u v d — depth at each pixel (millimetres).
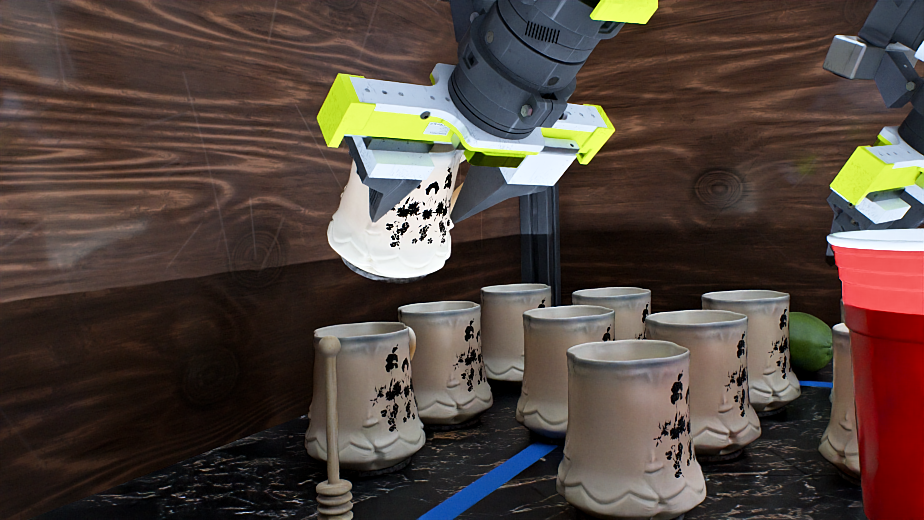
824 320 965
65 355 529
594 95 1078
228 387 651
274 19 692
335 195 765
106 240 554
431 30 906
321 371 566
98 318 550
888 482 364
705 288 1029
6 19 494
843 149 941
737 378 570
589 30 405
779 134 973
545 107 433
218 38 639
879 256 349
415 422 583
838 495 504
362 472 564
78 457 538
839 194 588
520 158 474
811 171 959
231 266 653
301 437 662
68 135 530
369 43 808
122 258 566
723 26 993
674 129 1032
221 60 642
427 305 721
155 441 591
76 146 535
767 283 993
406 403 576
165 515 507
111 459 560
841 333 522
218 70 639
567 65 428
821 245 960
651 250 1058
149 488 556
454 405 658
